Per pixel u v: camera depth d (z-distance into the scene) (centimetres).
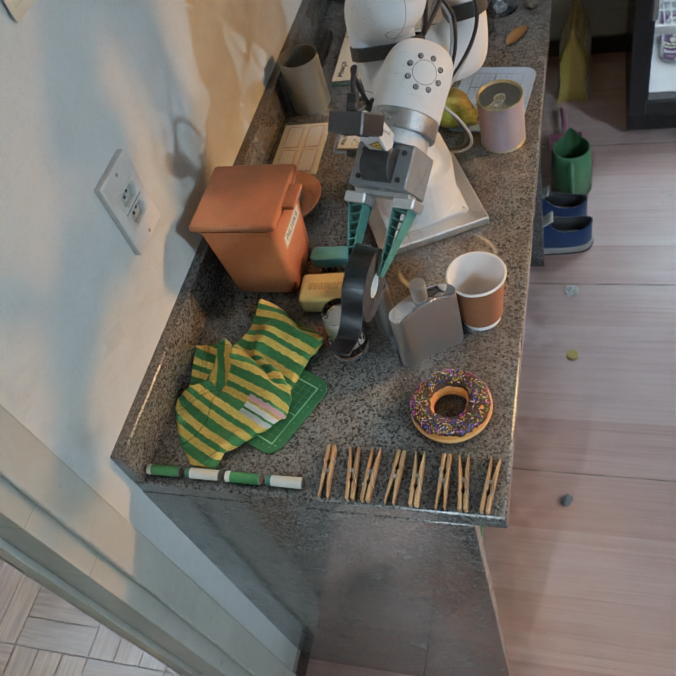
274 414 102.7
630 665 157.8
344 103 145.8
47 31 85.3
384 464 97.2
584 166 230.6
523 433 195.1
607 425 191.4
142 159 104.1
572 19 251.0
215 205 110.2
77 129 90.8
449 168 114.8
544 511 181.6
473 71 103.4
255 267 114.5
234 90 130.3
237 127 131.8
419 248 118.6
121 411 101.1
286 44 150.0
